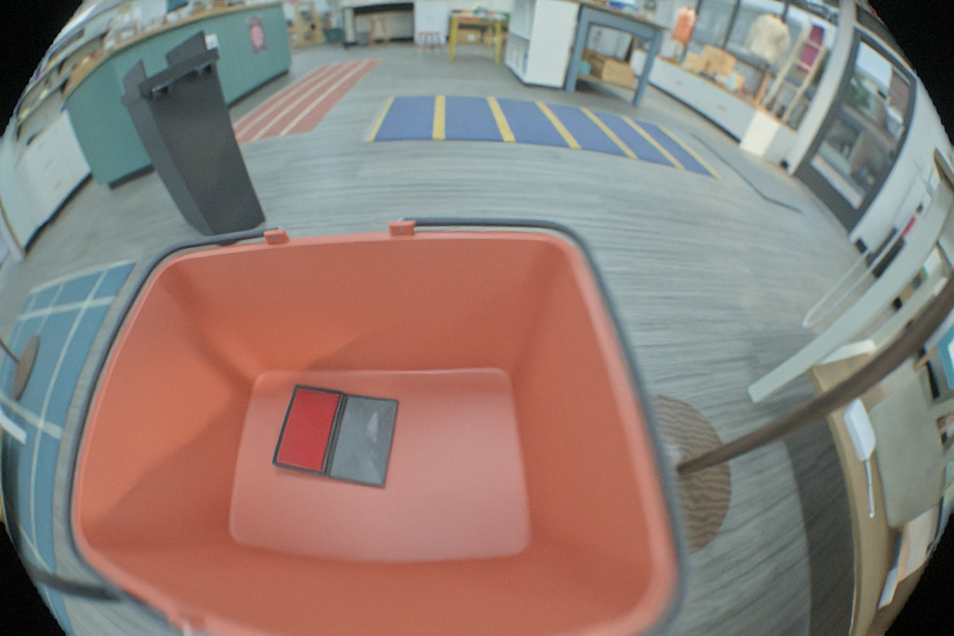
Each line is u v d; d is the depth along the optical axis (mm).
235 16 1343
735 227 1093
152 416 200
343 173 1046
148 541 146
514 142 1282
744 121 1991
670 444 505
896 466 230
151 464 185
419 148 1187
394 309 322
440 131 1302
